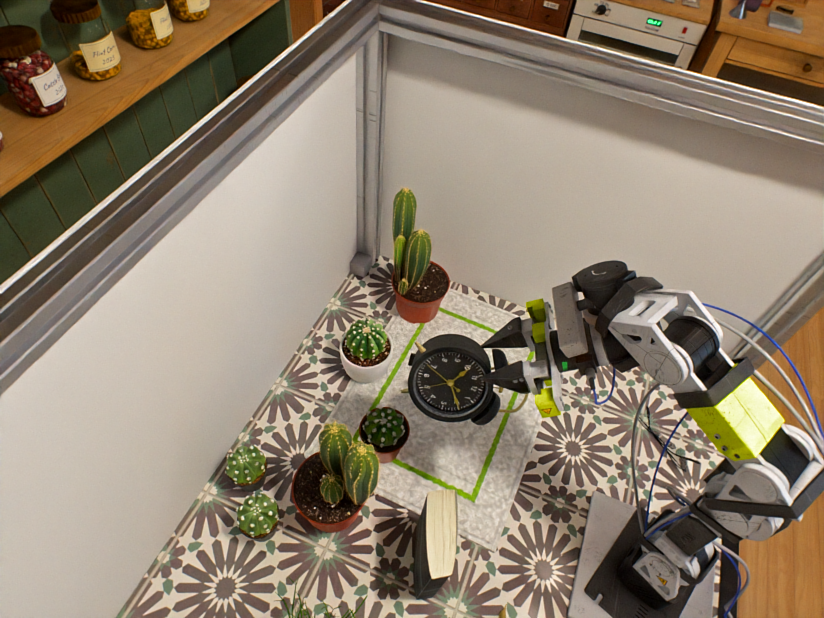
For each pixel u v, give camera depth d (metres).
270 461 0.967
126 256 0.511
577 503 0.965
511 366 0.684
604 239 1.017
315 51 0.718
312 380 1.073
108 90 1.005
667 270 1.013
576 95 0.846
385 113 1.003
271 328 0.962
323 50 0.722
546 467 1.001
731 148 0.814
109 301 0.565
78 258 0.473
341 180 1.024
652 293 0.647
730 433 0.573
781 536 1.852
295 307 1.030
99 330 0.567
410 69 0.921
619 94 0.780
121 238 0.494
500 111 0.913
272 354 1.006
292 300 1.005
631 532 0.922
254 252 0.812
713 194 0.875
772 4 2.359
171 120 1.381
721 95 0.733
